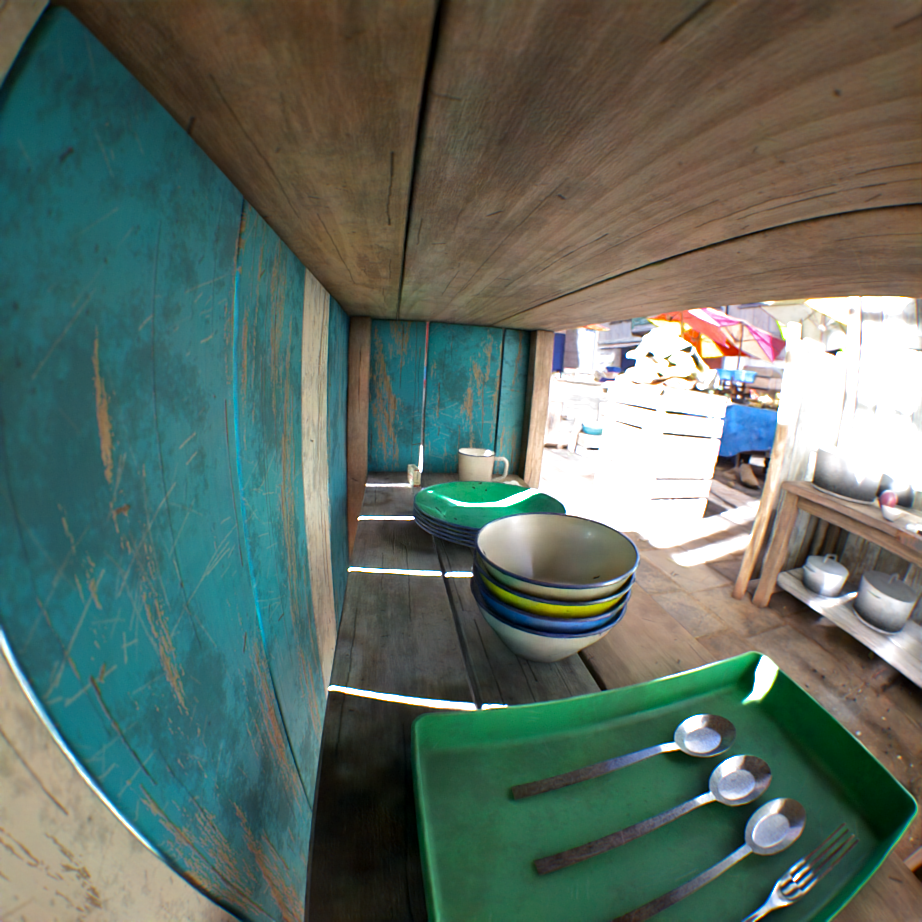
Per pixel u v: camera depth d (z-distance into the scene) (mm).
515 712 218
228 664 194
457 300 561
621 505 2224
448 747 218
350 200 210
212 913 89
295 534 385
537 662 313
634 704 236
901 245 91
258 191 185
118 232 88
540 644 272
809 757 161
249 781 192
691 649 318
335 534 680
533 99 105
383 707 256
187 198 125
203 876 100
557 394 3882
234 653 205
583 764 204
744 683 253
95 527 95
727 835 130
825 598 965
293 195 196
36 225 52
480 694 277
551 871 134
